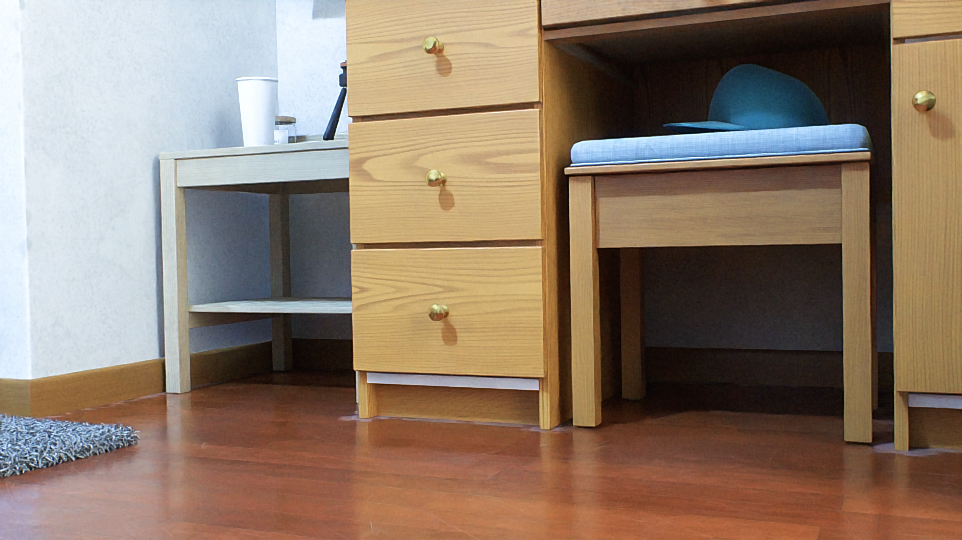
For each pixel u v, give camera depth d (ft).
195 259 7.137
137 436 4.947
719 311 6.710
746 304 6.637
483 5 5.116
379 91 5.377
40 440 4.688
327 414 5.714
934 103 4.196
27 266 5.777
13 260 5.810
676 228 4.945
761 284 6.593
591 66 5.829
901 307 4.358
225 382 7.182
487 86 5.121
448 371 5.260
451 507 3.630
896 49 4.335
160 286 6.800
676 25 4.778
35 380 5.776
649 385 6.613
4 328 5.856
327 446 4.792
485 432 5.070
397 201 5.353
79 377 6.069
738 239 4.825
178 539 3.296
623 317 6.001
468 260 5.194
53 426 5.041
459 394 5.430
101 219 6.307
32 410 5.742
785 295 6.533
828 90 6.203
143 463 4.490
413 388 5.544
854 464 4.191
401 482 4.031
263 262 7.890
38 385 5.783
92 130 6.244
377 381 5.504
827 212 4.656
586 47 5.741
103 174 6.326
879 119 6.089
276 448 4.768
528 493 3.812
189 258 7.077
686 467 4.197
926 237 4.309
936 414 4.473
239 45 7.629
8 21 5.769
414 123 5.297
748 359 6.597
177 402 6.278
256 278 7.803
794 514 3.449
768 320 6.582
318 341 7.959
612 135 6.233
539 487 3.903
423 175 5.285
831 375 6.389
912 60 4.311
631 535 3.240
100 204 6.300
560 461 4.361
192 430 5.290
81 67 6.165
